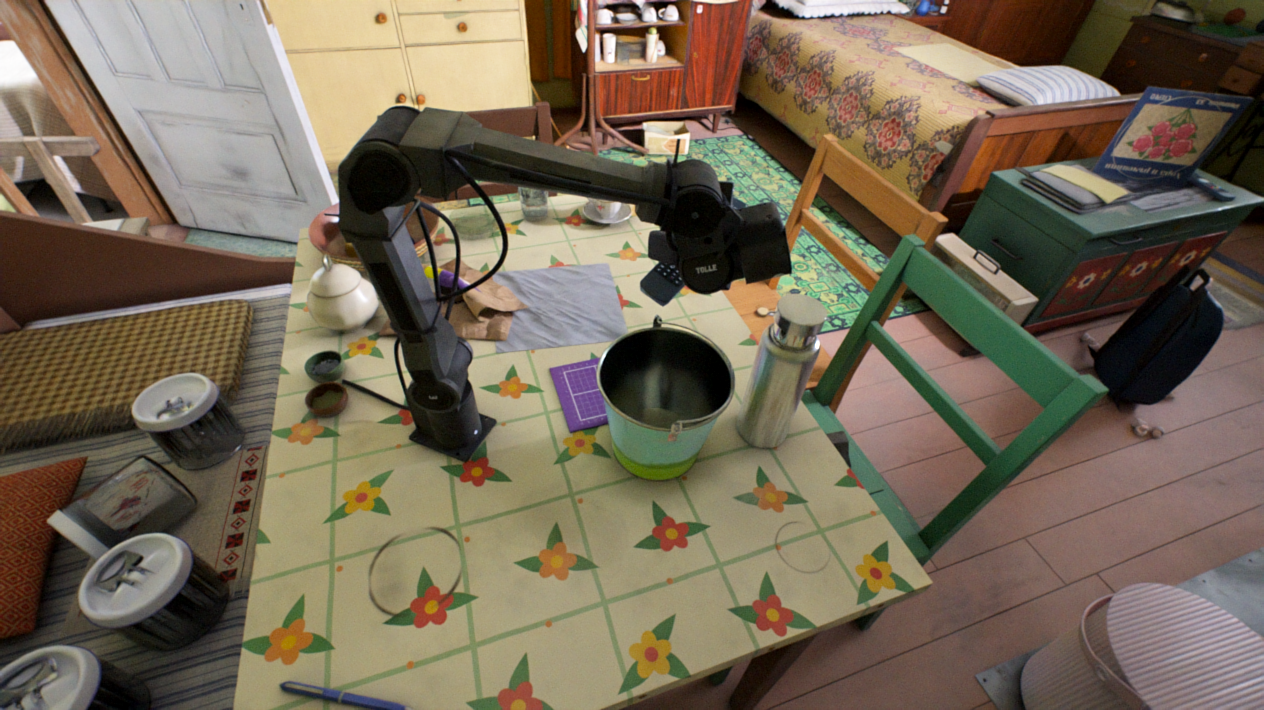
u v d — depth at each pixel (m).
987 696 1.247
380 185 0.471
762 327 1.429
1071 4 3.447
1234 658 1.003
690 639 0.600
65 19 1.835
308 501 0.697
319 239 1.020
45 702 0.680
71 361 1.220
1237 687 0.968
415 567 0.643
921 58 2.703
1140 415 1.875
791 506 0.721
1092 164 2.109
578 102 3.234
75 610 0.871
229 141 2.057
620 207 1.222
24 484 0.943
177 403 1.003
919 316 2.202
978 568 1.461
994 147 2.104
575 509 0.705
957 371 1.988
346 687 0.554
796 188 2.909
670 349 0.752
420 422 0.751
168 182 2.240
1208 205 1.911
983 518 1.569
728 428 0.808
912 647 1.314
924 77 2.505
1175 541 1.543
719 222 0.510
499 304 0.950
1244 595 1.438
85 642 0.842
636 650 0.590
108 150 2.166
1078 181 1.880
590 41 2.624
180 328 1.291
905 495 1.611
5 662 0.818
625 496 0.721
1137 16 3.030
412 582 0.630
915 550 1.008
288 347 0.887
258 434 1.125
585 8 2.612
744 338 0.949
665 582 0.643
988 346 0.883
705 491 0.732
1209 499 1.647
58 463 0.996
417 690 0.555
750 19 3.248
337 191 2.684
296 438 0.763
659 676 0.573
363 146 0.448
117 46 1.878
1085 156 2.316
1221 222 1.982
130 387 1.175
